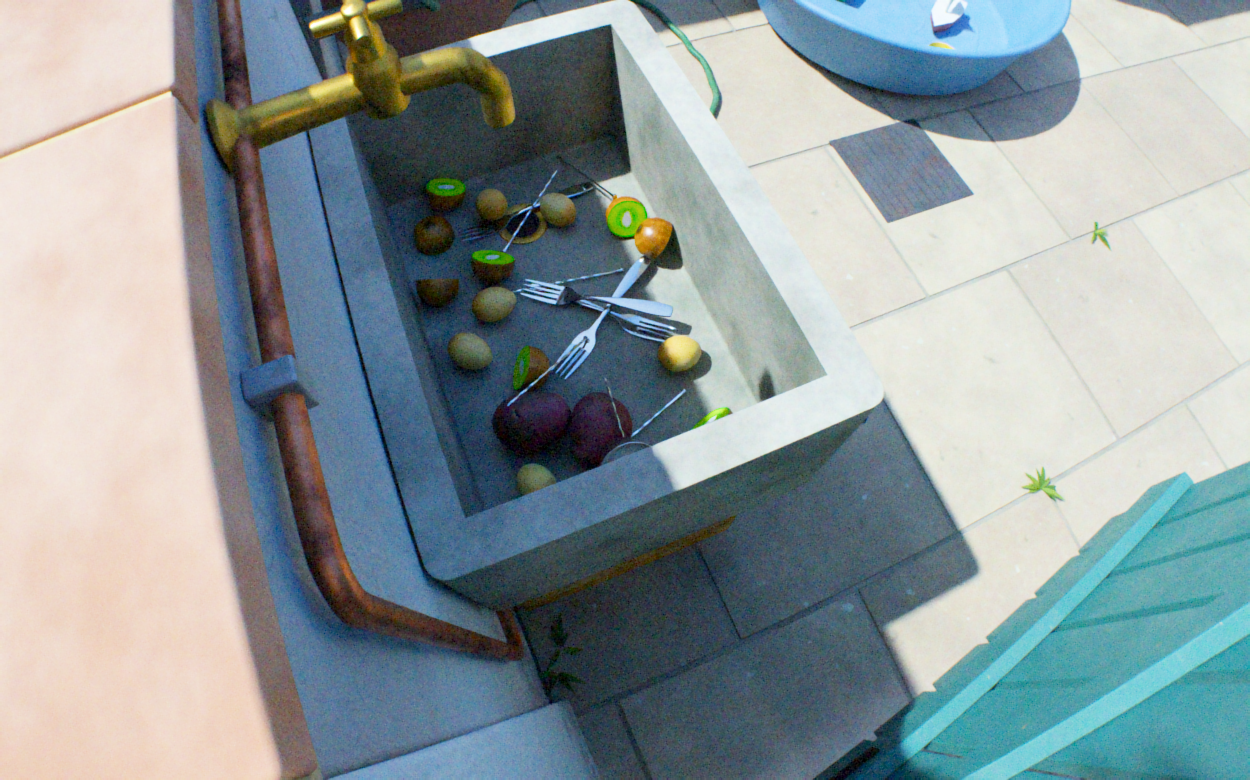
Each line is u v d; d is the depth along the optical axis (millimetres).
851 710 1074
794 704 1078
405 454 591
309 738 193
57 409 210
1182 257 1488
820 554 1185
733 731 1060
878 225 1489
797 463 706
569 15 835
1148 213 1541
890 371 1336
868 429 1285
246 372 309
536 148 978
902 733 822
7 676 173
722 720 1067
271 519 286
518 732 504
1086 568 904
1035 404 1313
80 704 171
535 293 903
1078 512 1220
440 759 283
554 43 824
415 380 620
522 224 939
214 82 416
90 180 253
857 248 1457
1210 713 436
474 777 323
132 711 172
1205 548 717
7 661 175
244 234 352
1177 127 1685
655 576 1165
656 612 1140
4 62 287
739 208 708
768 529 1203
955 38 1746
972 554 1186
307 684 253
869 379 630
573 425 768
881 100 1653
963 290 1421
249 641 184
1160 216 1539
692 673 1098
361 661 326
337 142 739
